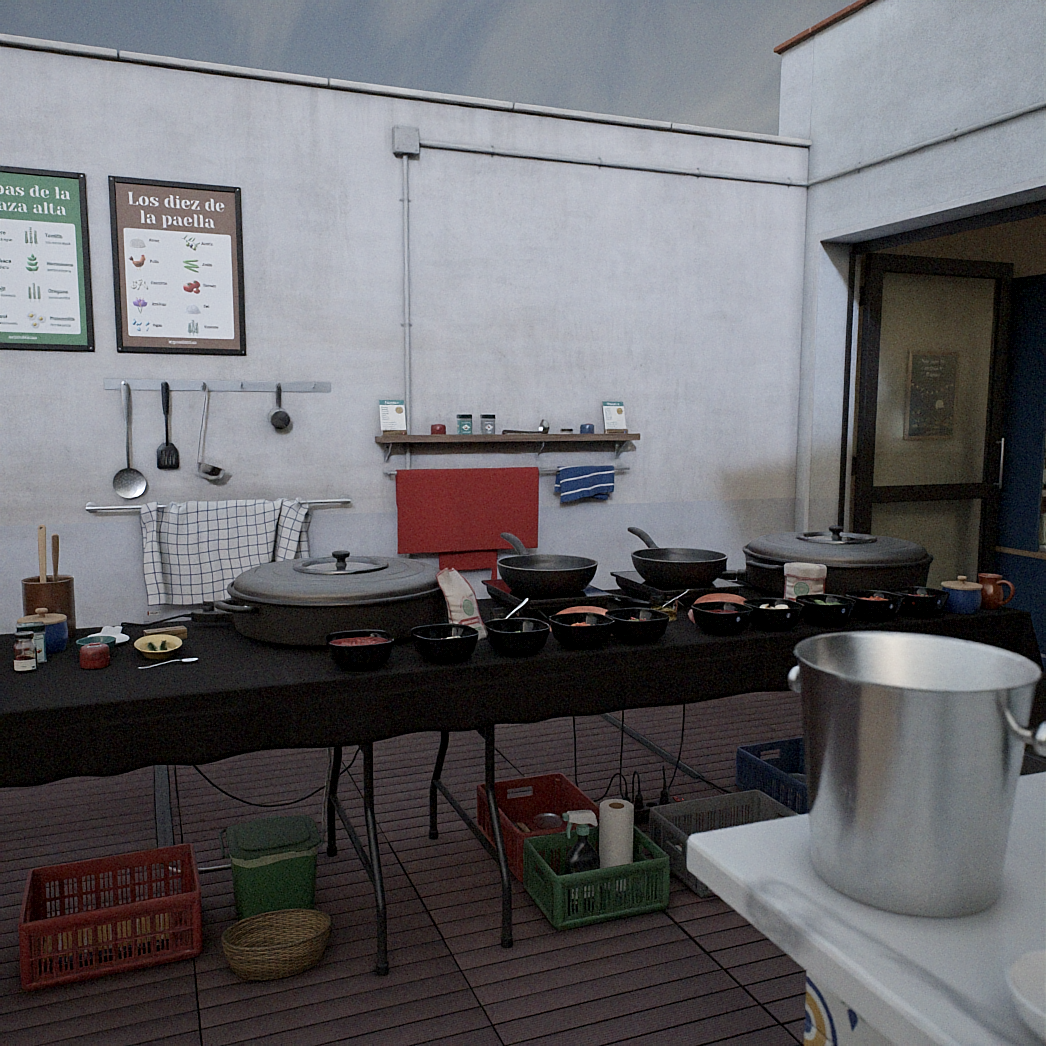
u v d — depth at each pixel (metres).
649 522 4.564
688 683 2.535
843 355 4.736
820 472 4.762
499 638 2.354
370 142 3.900
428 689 2.274
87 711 2.002
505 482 4.188
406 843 3.050
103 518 3.688
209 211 3.701
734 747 3.925
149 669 2.265
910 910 0.849
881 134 4.215
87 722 2.005
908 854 0.840
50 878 2.536
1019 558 5.179
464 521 4.137
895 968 0.772
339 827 3.163
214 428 3.799
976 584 2.945
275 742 2.168
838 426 4.772
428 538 4.084
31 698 2.041
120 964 2.350
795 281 4.717
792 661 2.653
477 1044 2.096
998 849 0.855
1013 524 5.205
